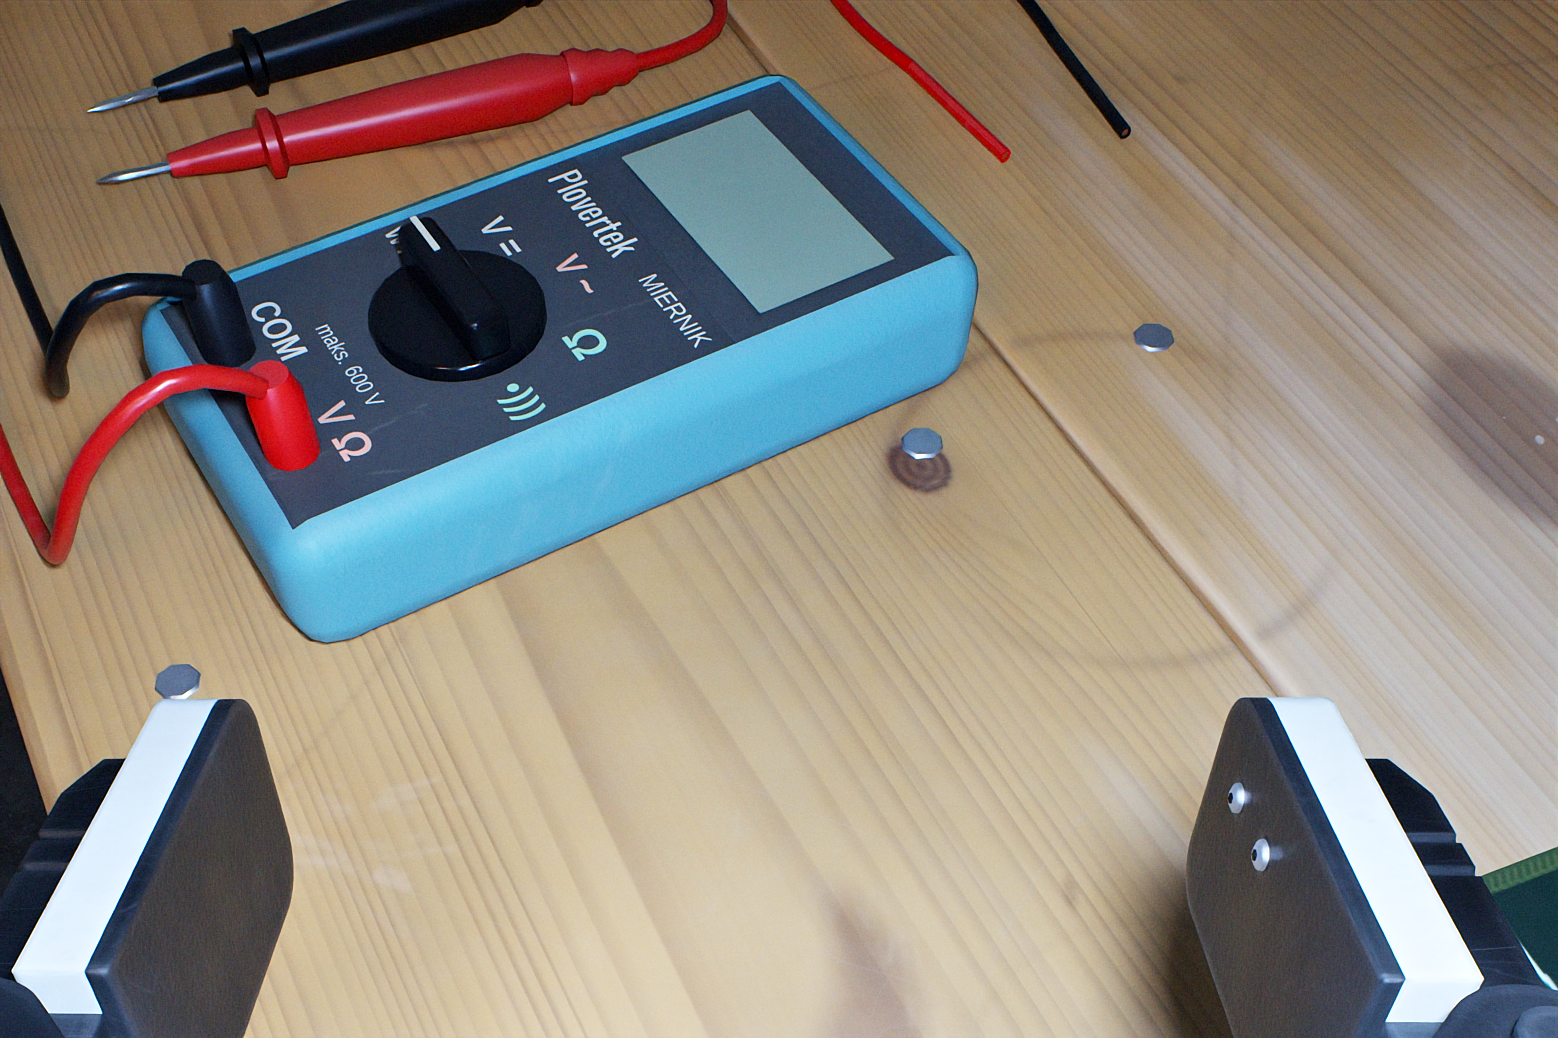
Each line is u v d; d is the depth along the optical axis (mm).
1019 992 230
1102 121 329
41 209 320
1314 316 299
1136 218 314
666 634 264
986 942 234
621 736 254
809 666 260
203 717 116
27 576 272
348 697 258
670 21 348
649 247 269
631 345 258
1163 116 329
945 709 255
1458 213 313
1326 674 258
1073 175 320
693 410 256
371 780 250
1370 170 320
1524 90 332
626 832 245
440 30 341
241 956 120
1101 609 265
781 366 259
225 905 116
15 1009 91
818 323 259
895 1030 227
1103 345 296
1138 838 243
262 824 125
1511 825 243
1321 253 308
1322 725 112
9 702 1394
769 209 274
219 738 115
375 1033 228
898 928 236
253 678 261
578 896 239
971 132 326
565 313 262
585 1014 229
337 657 262
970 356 295
